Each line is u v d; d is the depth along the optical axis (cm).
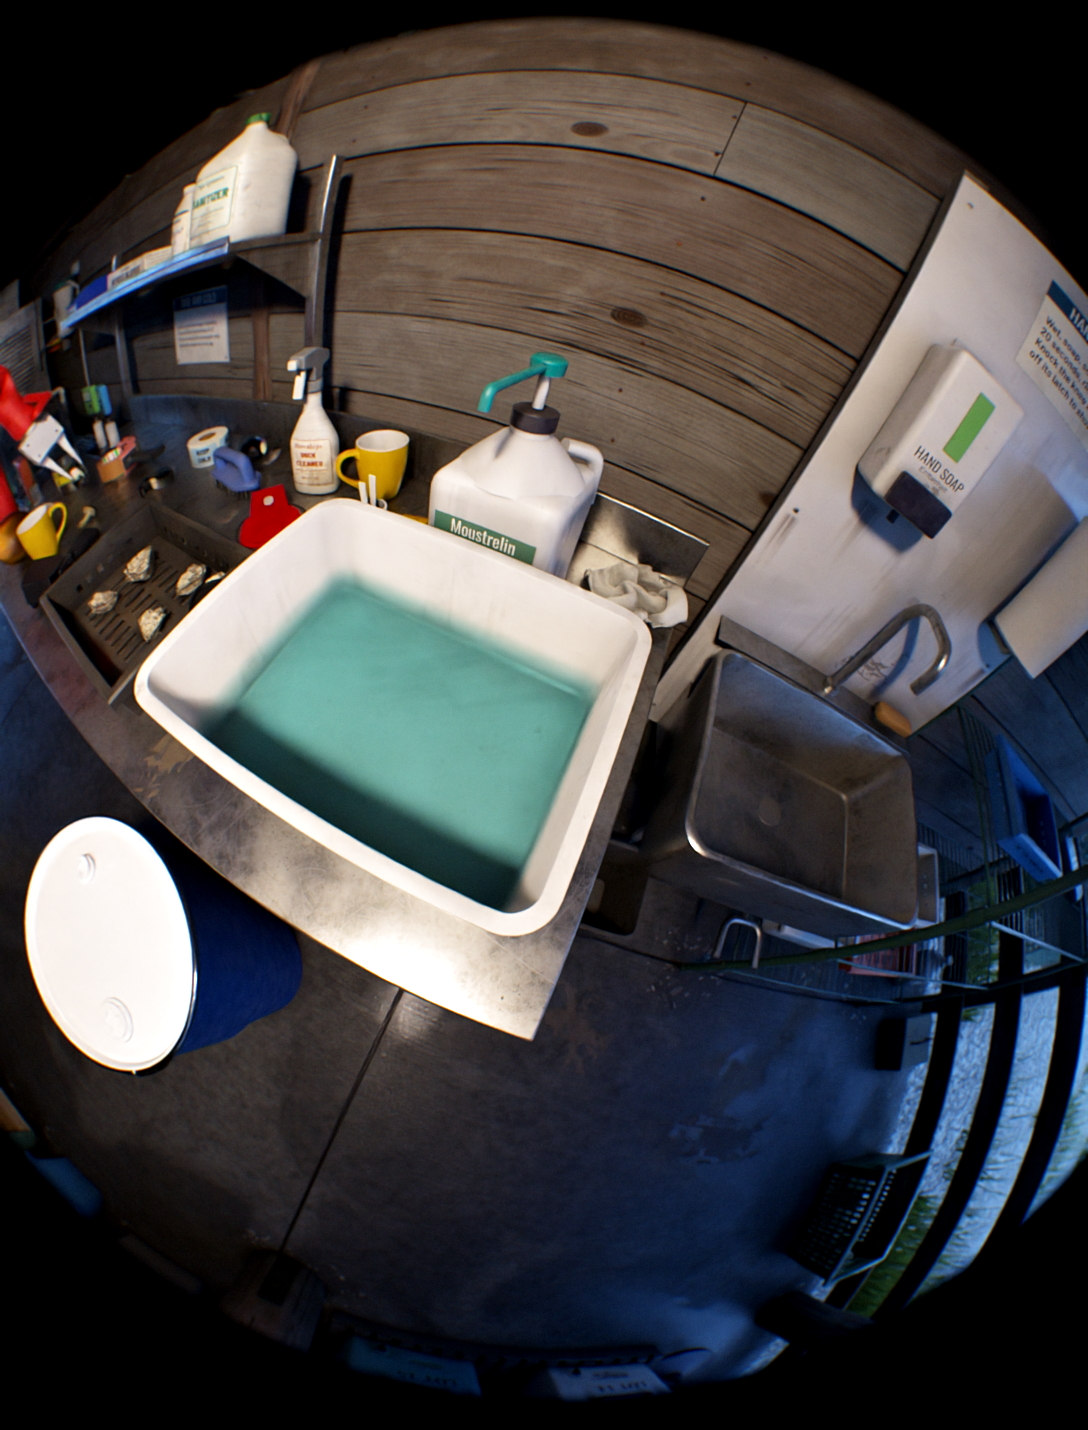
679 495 68.1
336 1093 74.1
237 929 55.7
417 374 62.8
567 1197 68.0
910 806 57.0
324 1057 79.2
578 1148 79.0
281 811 24.0
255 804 36.6
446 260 43.2
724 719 72.7
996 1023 72.8
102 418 83.5
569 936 38.1
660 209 29.8
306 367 42.1
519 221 35.8
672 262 36.7
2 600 32.8
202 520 54.6
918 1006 117.6
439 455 65.7
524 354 55.7
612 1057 97.5
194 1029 34.3
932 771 88.2
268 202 20.3
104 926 32.9
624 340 49.5
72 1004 23.0
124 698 31.8
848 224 20.5
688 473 64.0
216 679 34.4
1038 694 56.1
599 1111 87.0
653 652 60.6
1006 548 34.7
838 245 24.3
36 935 24.9
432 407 68.3
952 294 16.0
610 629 42.2
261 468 65.1
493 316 51.0
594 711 44.4
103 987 27.9
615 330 48.5
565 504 39.2
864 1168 61.1
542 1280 44.6
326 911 33.6
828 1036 108.2
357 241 39.8
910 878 49.9
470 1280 41.3
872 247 21.7
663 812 55.6
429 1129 75.0
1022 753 68.1
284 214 25.0
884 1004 103.5
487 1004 32.9
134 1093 45.5
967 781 84.3
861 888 59.2
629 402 57.7
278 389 69.9
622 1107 88.6
